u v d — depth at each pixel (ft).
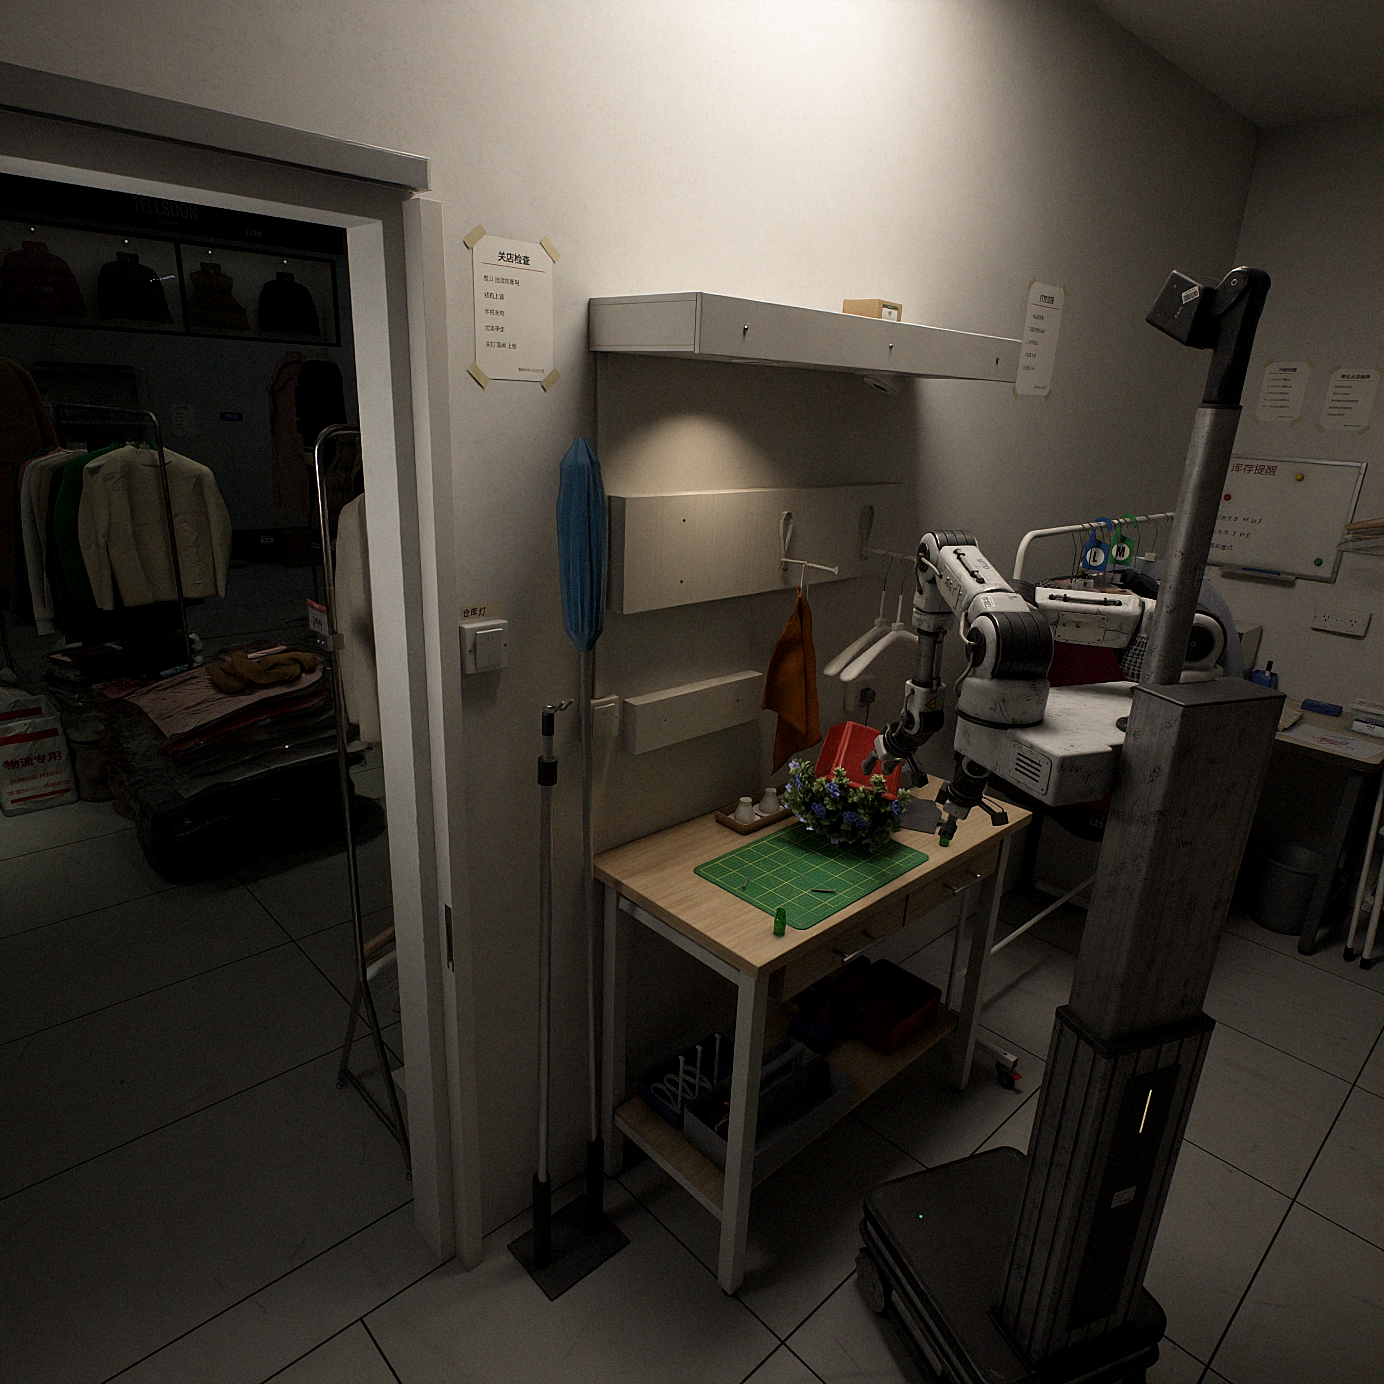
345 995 9.108
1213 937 4.467
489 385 4.870
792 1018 7.661
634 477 5.714
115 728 10.596
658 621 6.185
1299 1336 6.183
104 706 11.338
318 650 20.469
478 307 4.710
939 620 5.293
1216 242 10.848
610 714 5.981
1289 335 11.081
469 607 5.142
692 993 7.576
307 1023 8.688
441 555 4.749
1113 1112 4.548
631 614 5.999
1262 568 11.716
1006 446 8.743
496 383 4.895
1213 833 4.209
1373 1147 7.840
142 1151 7.180
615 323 5.028
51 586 11.766
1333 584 11.239
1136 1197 4.867
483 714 5.401
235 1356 5.721
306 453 19.215
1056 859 11.312
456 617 4.907
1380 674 11.068
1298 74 9.131
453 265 4.563
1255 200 11.070
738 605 6.700
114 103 3.359
